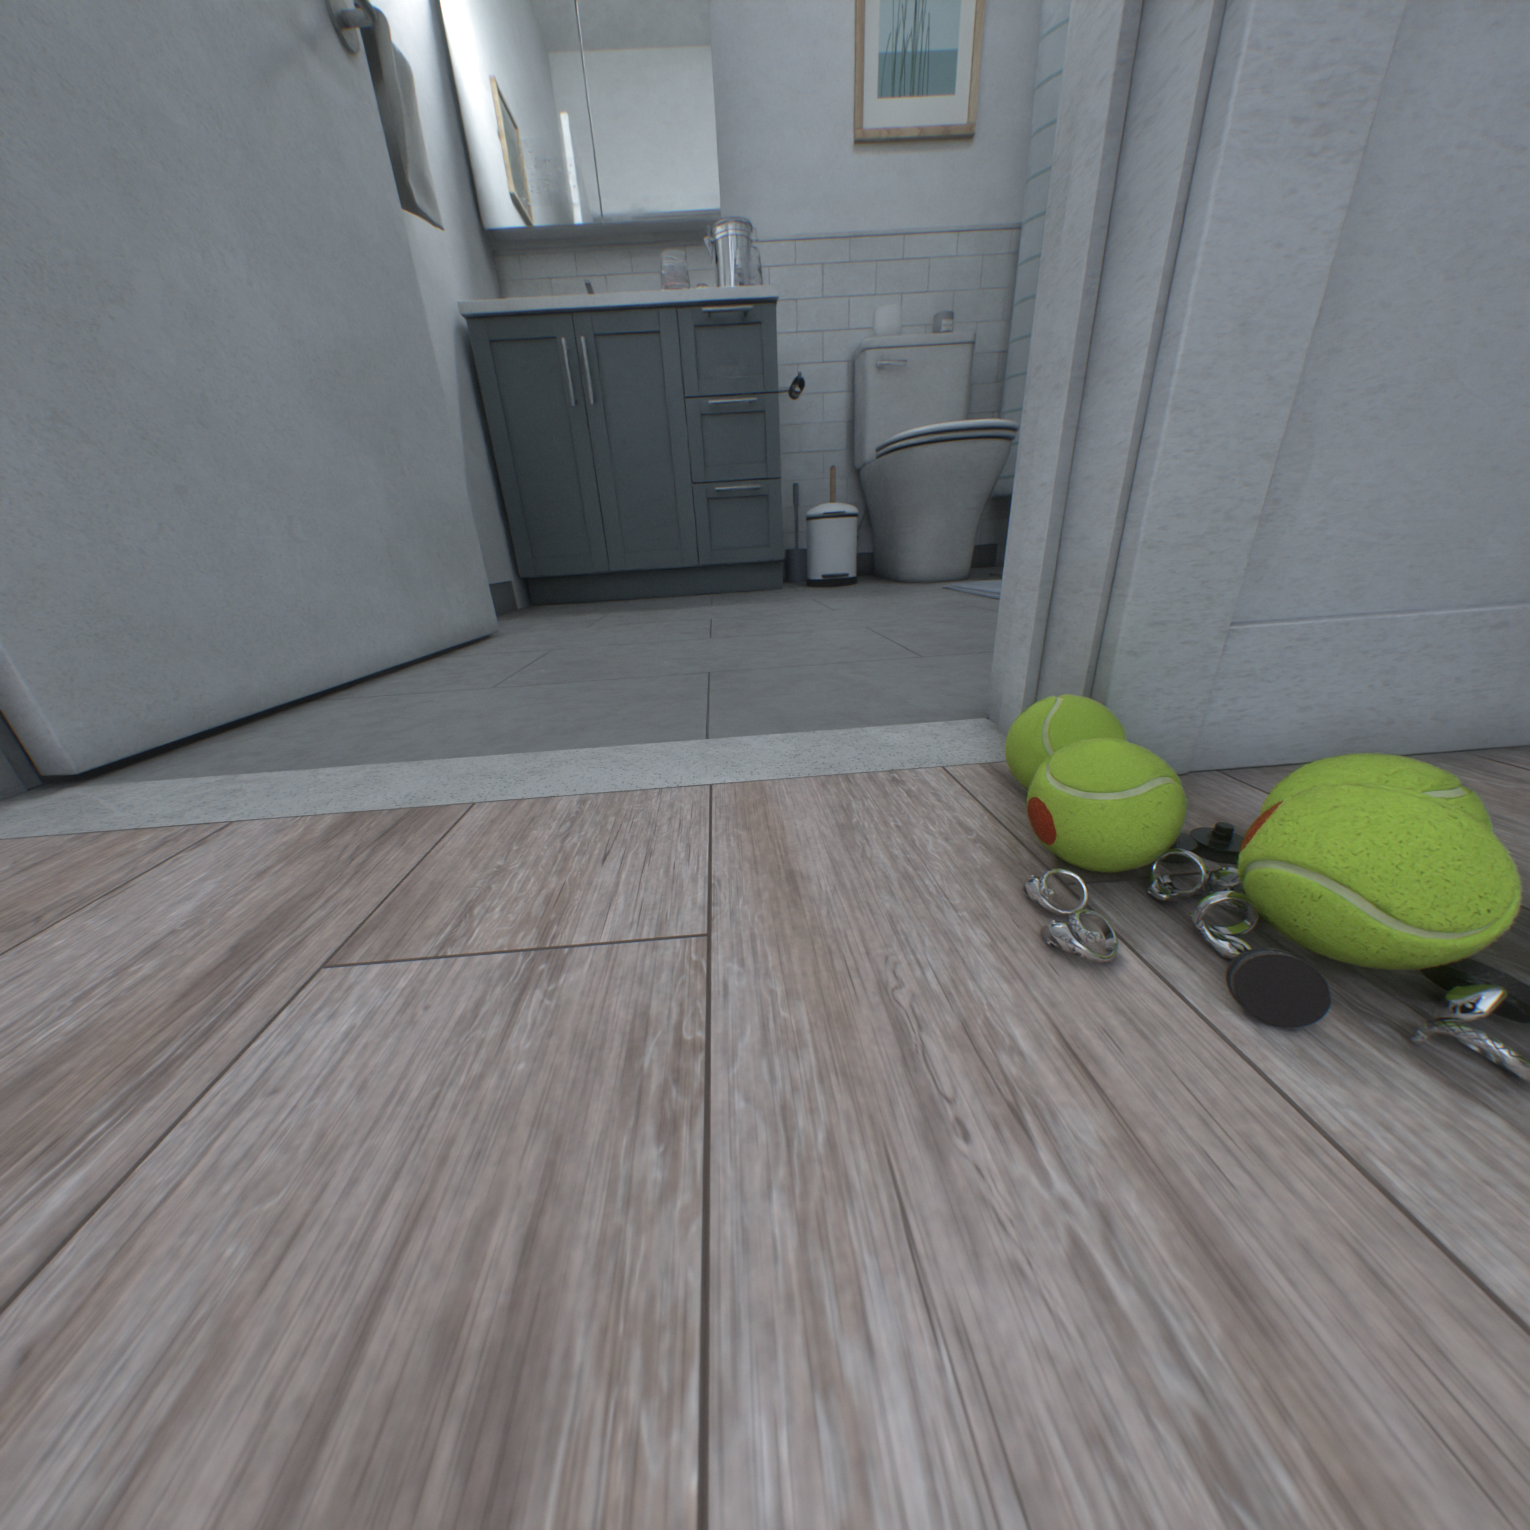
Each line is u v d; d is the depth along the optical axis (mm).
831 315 2030
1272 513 322
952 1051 185
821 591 1796
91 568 490
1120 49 279
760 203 1903
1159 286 277
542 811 380
